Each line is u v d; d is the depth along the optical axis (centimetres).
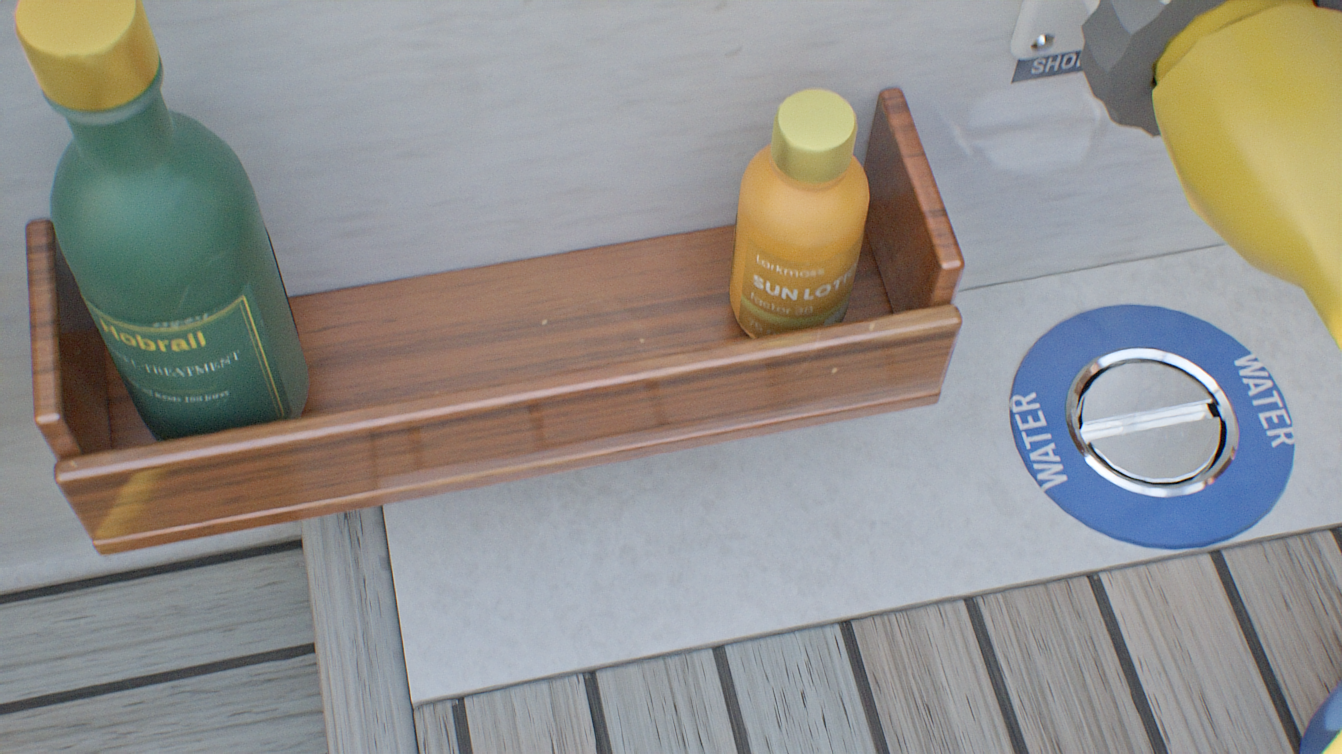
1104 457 67.3
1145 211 69.2
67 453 53.0
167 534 56.8
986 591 64.8
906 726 61.7
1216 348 69.8
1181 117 50.2
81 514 54.5
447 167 57.3
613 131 57.5
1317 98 47.8
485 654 62.7
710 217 63.0
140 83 43.9
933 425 68.0
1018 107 61.3
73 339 54.9
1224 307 71.1
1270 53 48.7
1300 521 66.3
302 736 69.3
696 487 66.4
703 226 63.4
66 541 73.2
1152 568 65.1
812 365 56.5
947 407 68.4
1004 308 70.9
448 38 52.1
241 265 49.9
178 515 55.9
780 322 58.7
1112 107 53.5
